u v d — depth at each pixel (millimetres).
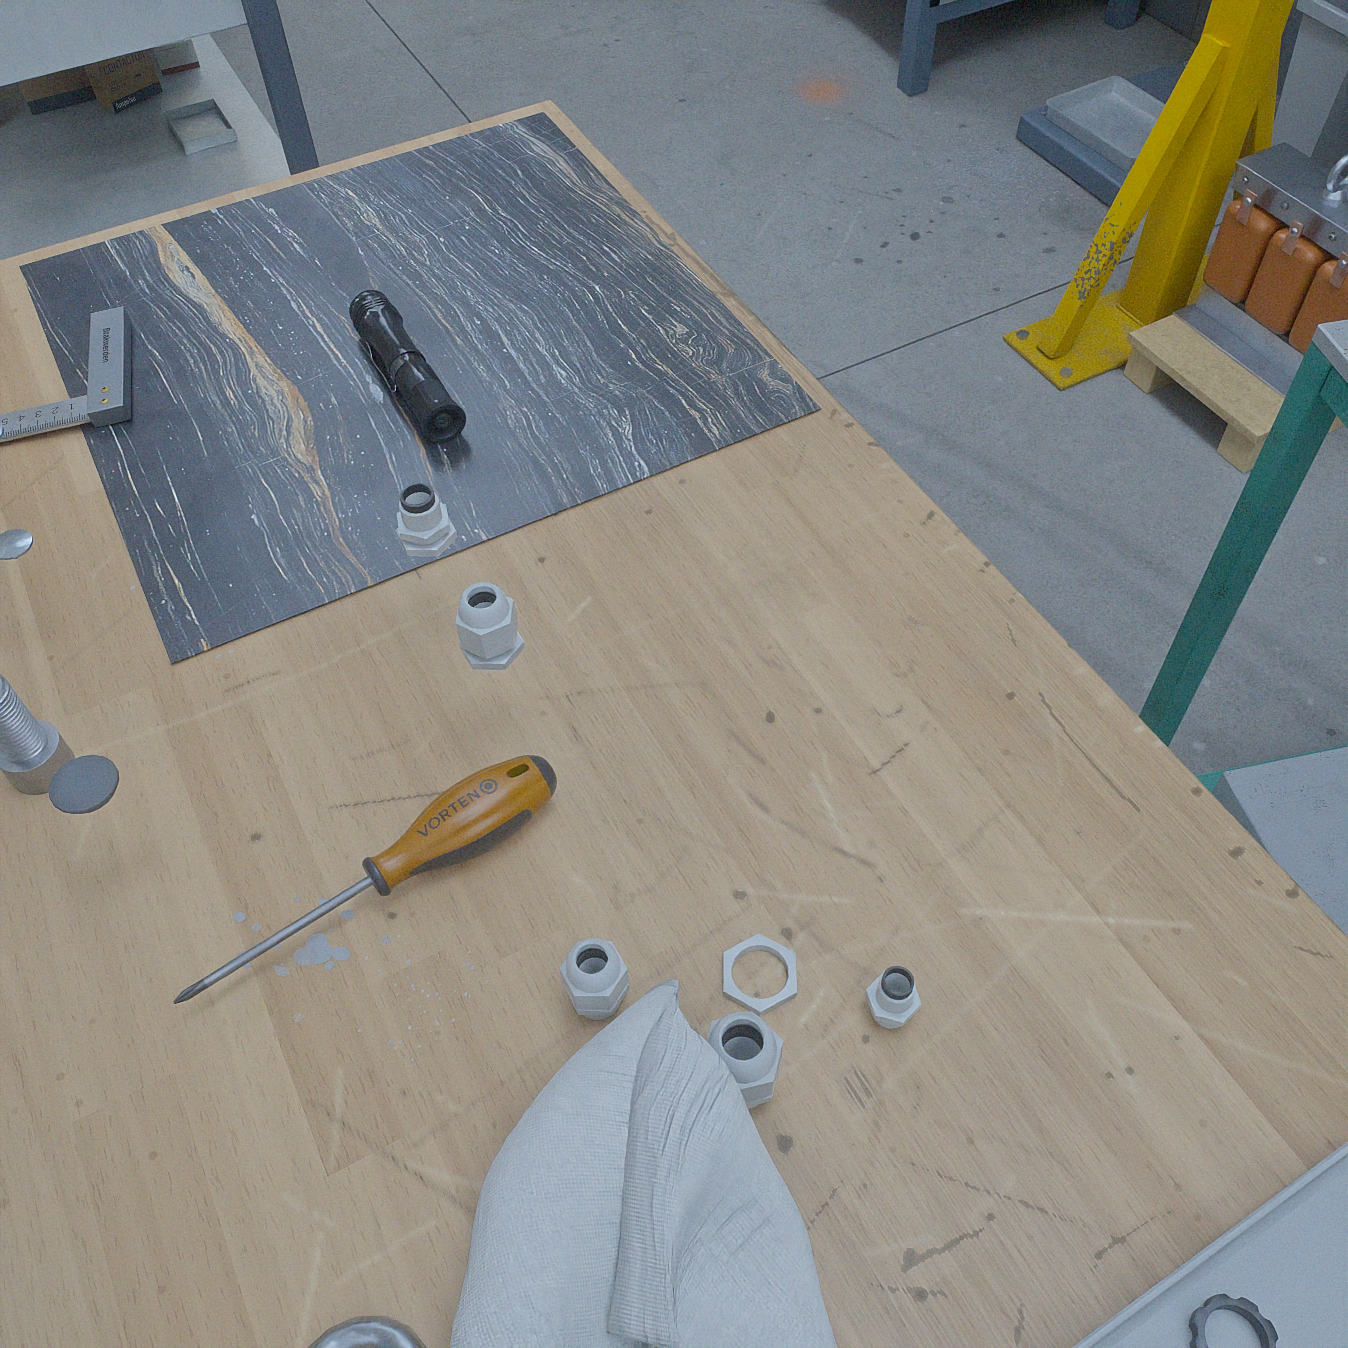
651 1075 473
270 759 621
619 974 517
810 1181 496
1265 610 1833
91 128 2225
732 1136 456
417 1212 491
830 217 2452
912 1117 510
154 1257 483
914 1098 515
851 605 675
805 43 2869
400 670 654
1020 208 2457
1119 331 2206
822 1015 537
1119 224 2003
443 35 2923
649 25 2934
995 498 1981
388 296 843
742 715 632
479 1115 514
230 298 845
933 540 702
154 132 2213
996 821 593
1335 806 1343
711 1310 454
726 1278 460
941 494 1988
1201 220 2055
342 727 632
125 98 2251
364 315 790
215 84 2310
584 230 885
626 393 779
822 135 2632
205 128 2210
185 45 2311
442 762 618
